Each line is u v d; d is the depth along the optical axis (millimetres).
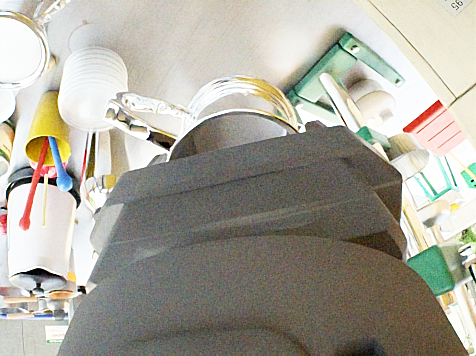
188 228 86
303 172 99
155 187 108
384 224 69
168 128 613
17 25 245
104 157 462
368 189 84
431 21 298
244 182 102
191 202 98
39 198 571
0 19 233
